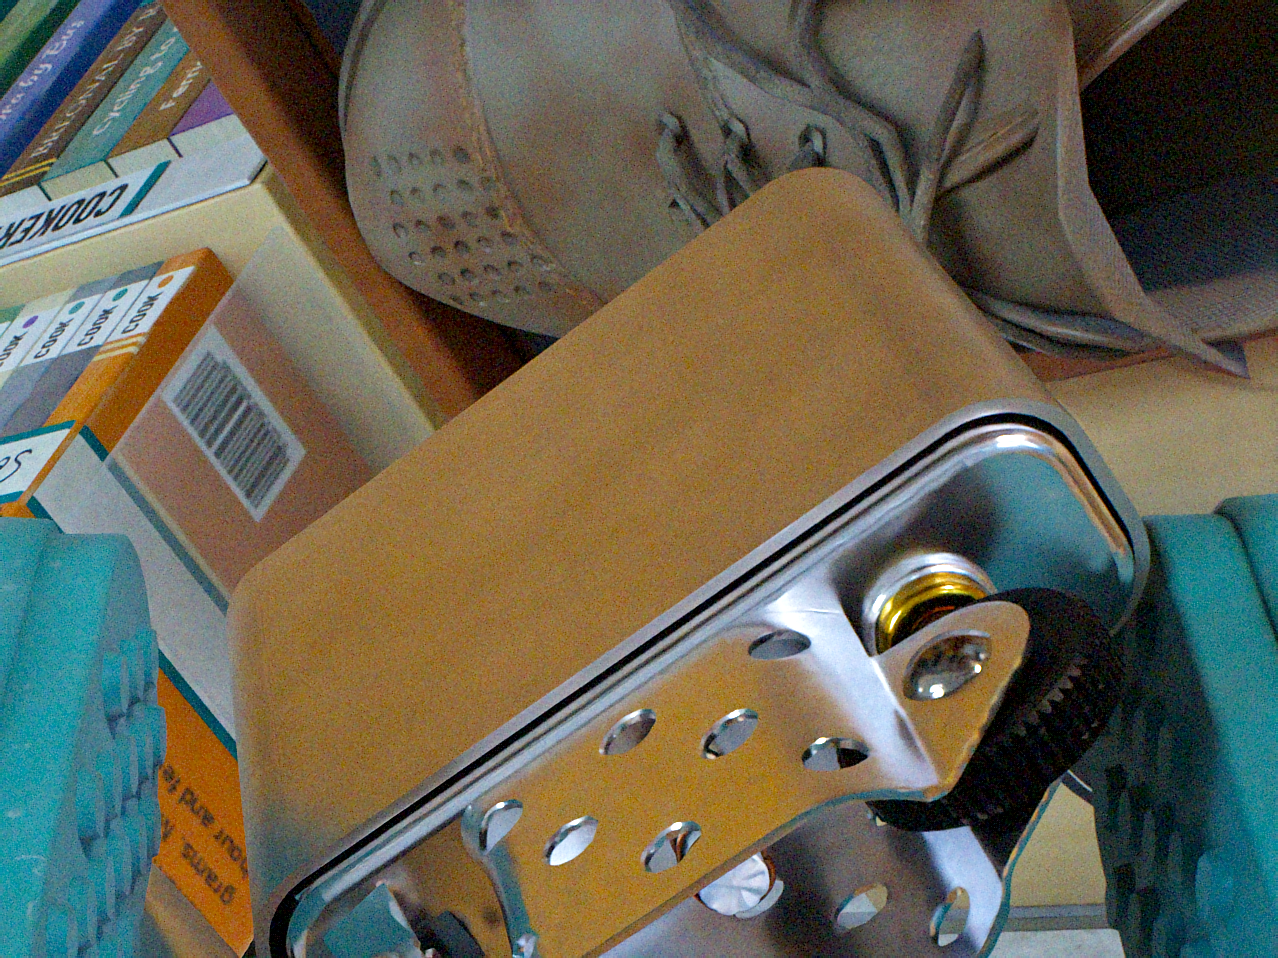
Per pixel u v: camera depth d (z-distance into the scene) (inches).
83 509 27.87
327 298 28.89
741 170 17.71
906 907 4.20
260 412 29.59
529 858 4.24
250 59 21.73
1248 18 17.22
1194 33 17.52
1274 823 3.91
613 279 20.08
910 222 16.31
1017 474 4.27
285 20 21.98
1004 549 4.33
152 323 28.61
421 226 20.73
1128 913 4.55
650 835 4.06
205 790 28.93
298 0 22.00
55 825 4.08
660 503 4.72
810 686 4.13
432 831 4.53
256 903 4.71
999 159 15.67
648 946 4.59
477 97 19.53
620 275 19.99
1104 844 4.88
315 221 22.64
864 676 4.16
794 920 4.37
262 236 28.63
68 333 29.85
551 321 21.03
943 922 28.79
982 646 4.04
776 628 4.31
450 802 4.52
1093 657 3.96
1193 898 4.20
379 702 4.88
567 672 4.49
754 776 3.99
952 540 4.32
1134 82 18.06
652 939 4.60
